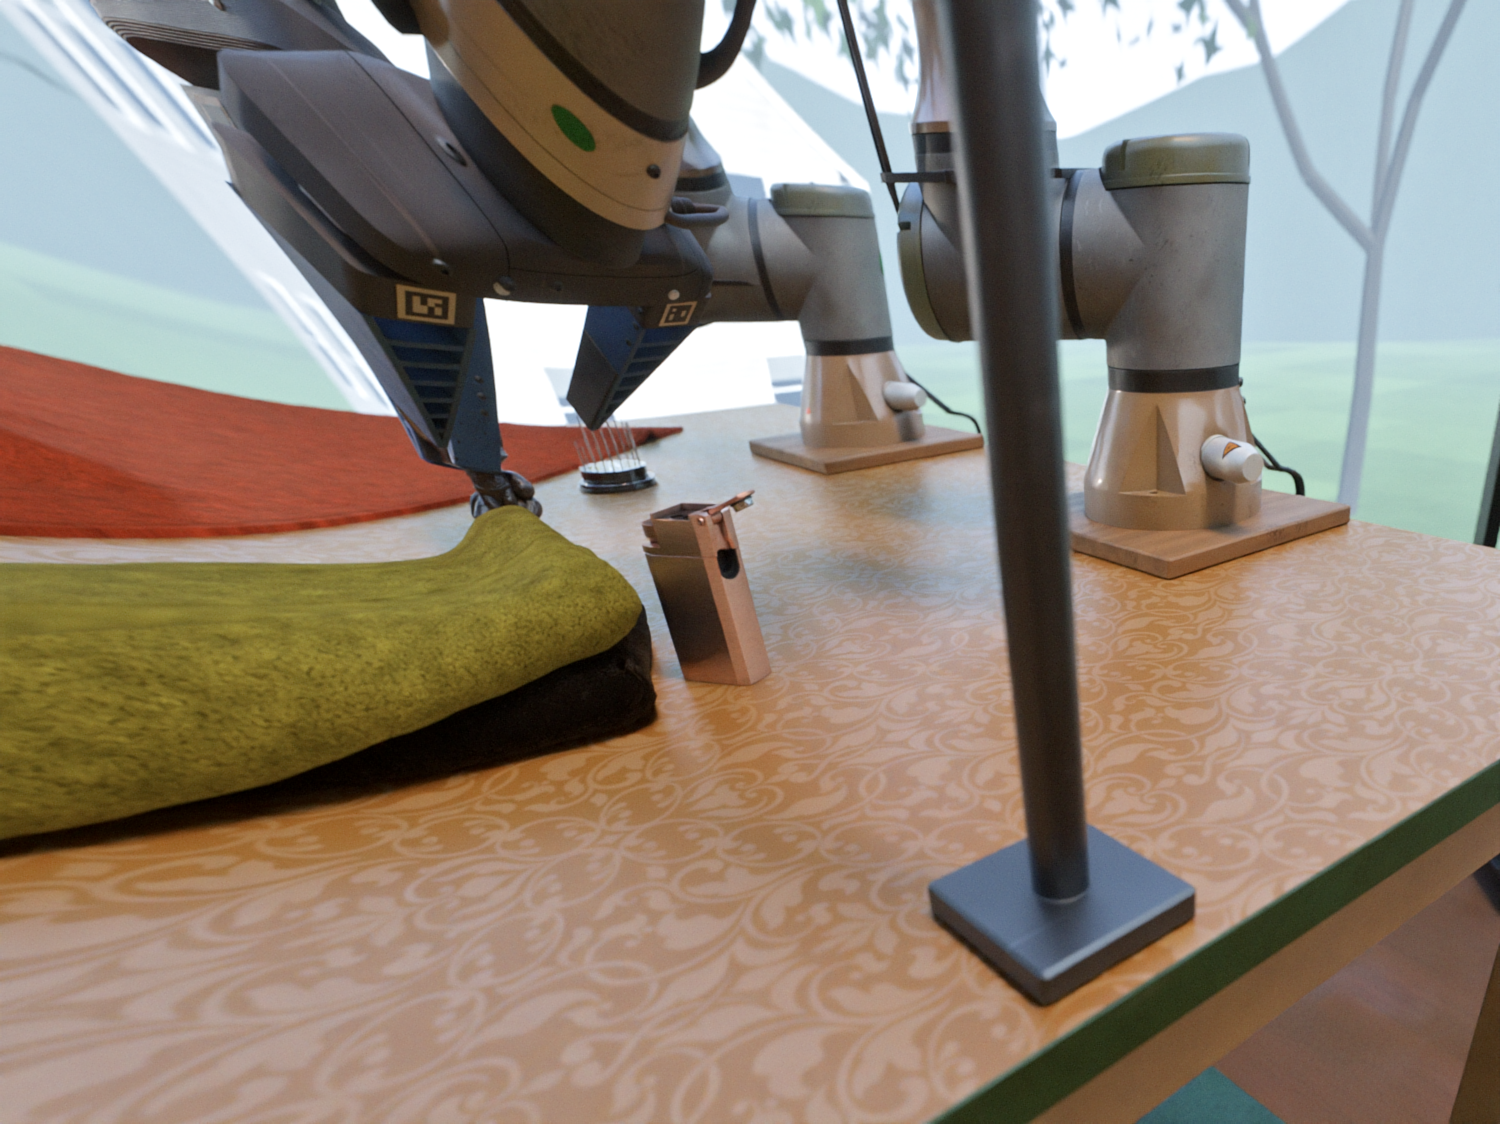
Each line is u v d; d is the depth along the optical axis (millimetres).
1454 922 1564
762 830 321
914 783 347
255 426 912
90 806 315
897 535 655
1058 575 209
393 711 335
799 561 606
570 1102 219
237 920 286
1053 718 227
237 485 724
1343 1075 1285
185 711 318
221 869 310
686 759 369
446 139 397
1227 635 469
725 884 294
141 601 340
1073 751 236
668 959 263
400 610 357
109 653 319
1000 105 160
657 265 442
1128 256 529
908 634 484
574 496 799
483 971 261
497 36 358
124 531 600
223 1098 228
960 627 491
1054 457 195
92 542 586
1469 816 354
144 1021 253
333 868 309
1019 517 199
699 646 424
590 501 782
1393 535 617
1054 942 245
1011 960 244
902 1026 237
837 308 837
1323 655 442
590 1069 228
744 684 431
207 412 926
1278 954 317
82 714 313
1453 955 1493
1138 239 524
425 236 390
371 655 336
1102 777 347
